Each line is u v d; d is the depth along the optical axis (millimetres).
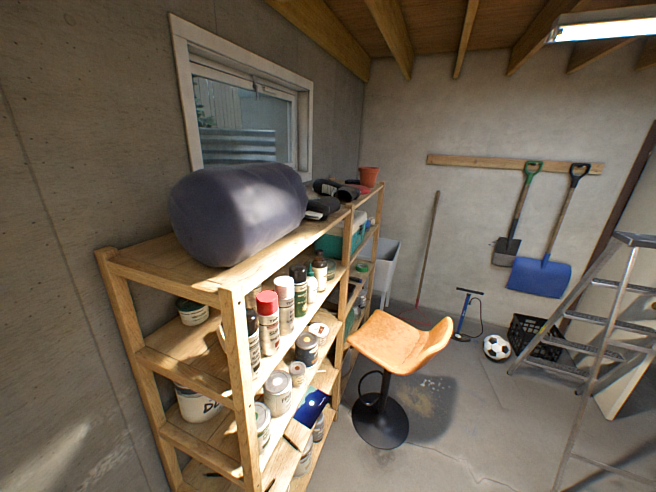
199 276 619
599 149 2122
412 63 2393
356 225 1496
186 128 872
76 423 726
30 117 545
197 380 723
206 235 583
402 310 3108
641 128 1994
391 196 2888
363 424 1827
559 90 2097
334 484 1520
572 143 2172
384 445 1712
